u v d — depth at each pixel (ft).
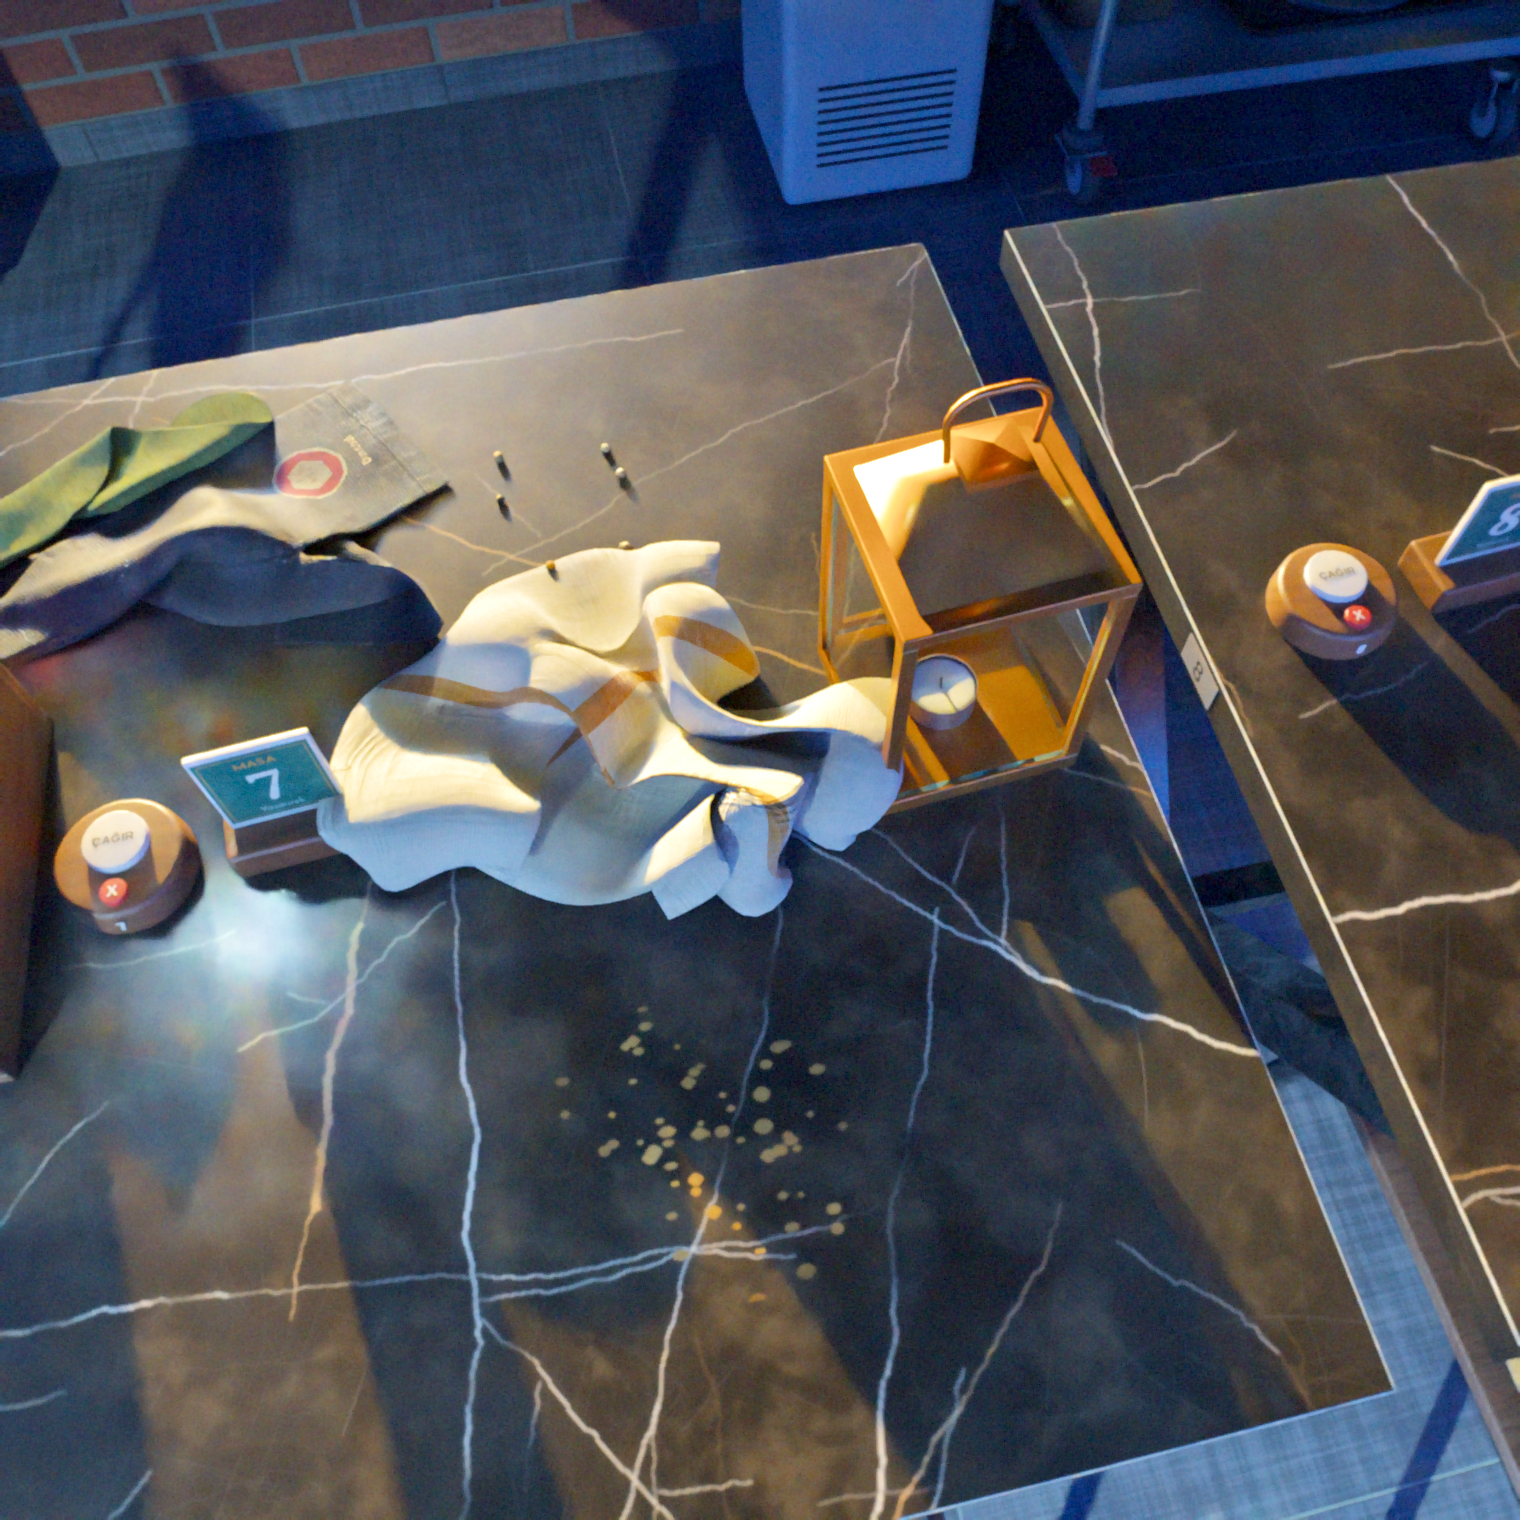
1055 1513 3.809
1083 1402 1.786
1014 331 6.272
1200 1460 3.868
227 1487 1.753
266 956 2.143
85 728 2.373
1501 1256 1.865
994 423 1.807
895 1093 2.008
